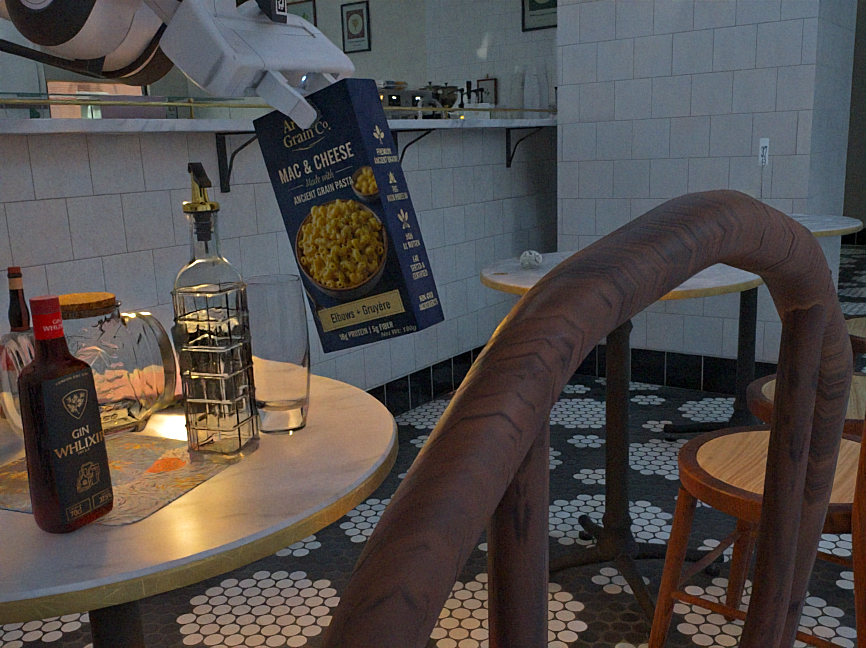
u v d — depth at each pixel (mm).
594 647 1766
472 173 3577
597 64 3466
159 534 638
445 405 3416
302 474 743
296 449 805
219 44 623
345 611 214
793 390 378
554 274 247
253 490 713
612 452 1927
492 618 253
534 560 243
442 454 220
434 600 213
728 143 3232
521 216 3947
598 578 2039
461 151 3494
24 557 610
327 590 2029
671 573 1526
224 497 701
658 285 258
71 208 2122
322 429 859
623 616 1876
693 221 270
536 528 240
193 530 643
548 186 4131
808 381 376
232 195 2534
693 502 1491
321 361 2922
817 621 1832
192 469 763
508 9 9014
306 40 753
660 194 3420
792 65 3054
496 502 224
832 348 392
